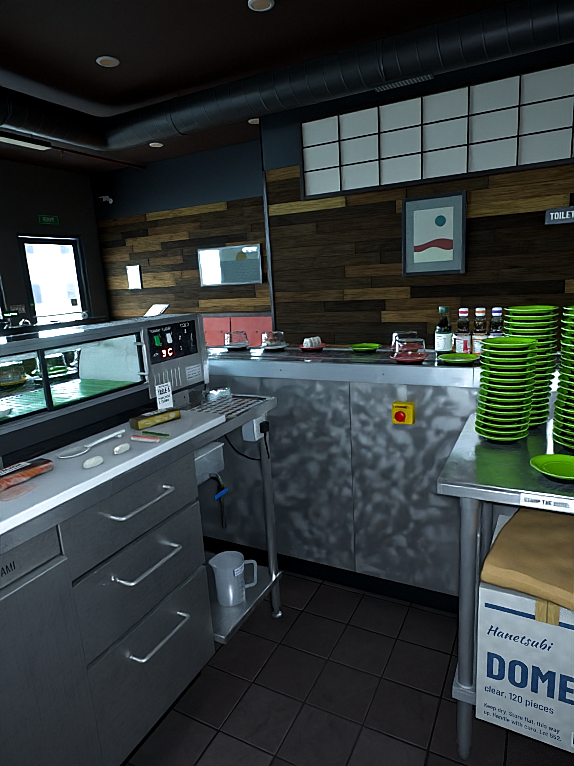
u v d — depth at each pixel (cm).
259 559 244.9
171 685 151.4
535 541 128.4
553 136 338.5
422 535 195.8
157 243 674.5
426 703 161.5
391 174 393.3
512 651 117.7
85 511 119.2
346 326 445.6
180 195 639.4
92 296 717.5
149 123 414.6
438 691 165.8
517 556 120.5
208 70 376.9
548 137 339.9
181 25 308.5
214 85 406.7
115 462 122.0
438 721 154.8
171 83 397.3
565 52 329.6
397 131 384.2
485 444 143.9
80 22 297.9
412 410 181.9
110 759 130.4
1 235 594.0
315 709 161.7
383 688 168.2
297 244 449.8
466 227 381.7
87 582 120.8
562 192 348.0
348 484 206.4
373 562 209.1
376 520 203.9
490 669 121.6
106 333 146.9
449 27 299.4
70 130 409.4
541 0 276.4
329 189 419.3
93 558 122.1
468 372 172.6
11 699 101.7
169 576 148.1
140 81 389.7
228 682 174.6
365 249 421.6
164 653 147.8
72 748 116.1
